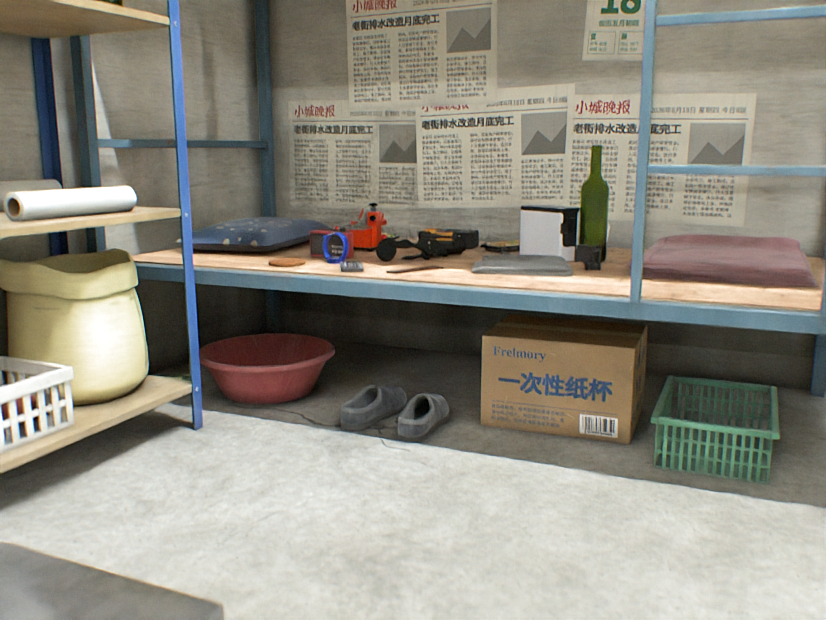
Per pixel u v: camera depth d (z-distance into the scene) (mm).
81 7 1551
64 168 2092
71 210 1635
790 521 1480
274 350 2441
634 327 2045
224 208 2738
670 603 1214
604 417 1881
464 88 2538
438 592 1248
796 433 1940
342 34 2679
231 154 2749
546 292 1663
